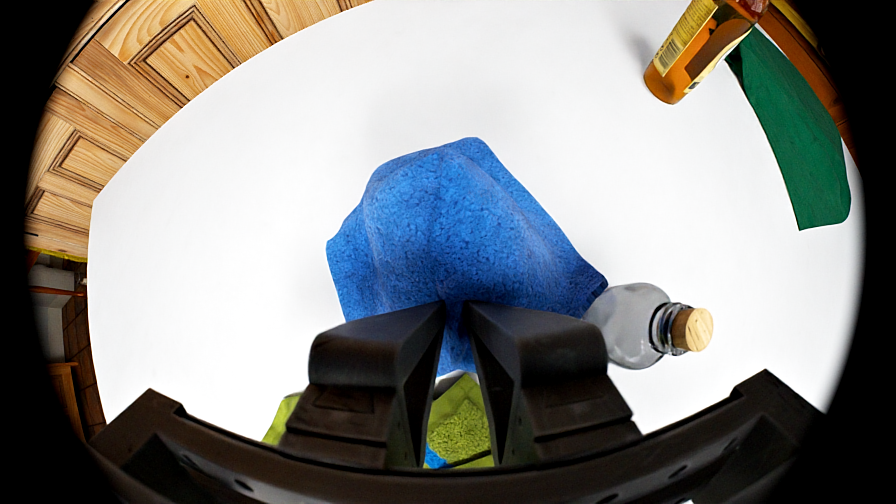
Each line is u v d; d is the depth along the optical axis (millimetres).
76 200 322
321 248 180
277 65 232
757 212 168
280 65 231
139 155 227
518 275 112
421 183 121
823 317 129
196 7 250
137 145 377
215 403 154
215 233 188
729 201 173
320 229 183
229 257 182
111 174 376
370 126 201
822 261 145
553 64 211
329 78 218
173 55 296
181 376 159
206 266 182
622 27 228
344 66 221
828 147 161
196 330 169
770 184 174
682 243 168
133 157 228
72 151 249
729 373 137
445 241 113
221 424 149
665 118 195
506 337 57
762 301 148
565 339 50
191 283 179
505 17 230
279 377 160
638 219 174
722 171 180
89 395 793
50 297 817
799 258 151
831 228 152
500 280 110
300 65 227
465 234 114
